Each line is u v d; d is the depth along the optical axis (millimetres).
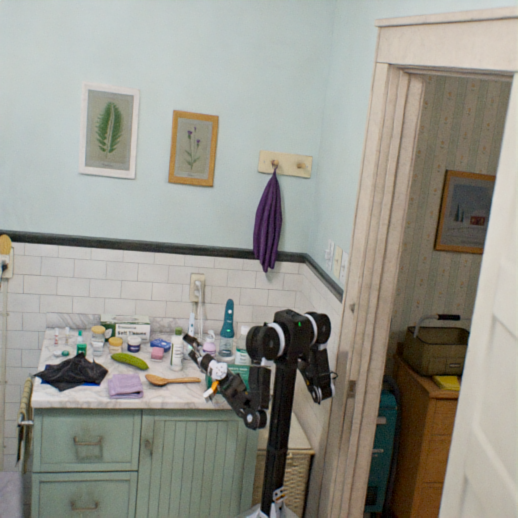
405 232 3363
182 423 2575
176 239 3067
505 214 1514
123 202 2968
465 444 1626
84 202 2925
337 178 2891
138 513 2606
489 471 1465
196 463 2628
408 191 2534
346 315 2668
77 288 2988
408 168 2507
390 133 2457
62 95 2804
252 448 2672
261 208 3062
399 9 2363
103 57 2813
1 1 2668
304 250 3243
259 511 2513
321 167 3104
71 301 2994
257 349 2222
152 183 2983
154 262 3052
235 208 3107
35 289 2942
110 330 2913
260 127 3052
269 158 3077
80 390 2482
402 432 3365
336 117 2940
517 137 1487
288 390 2392
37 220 2890
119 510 2588
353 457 2716
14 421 3049
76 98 2821
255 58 2977
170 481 2617
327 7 3009
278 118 3065
